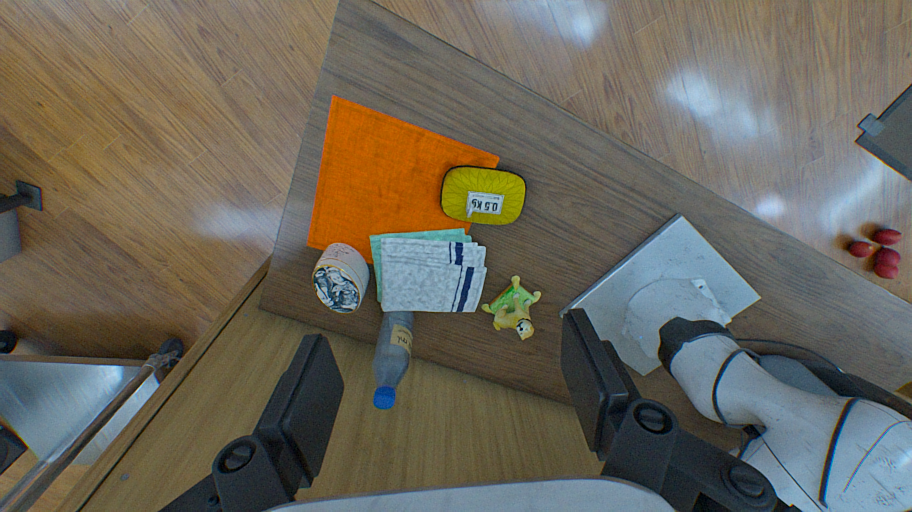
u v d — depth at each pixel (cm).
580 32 112.7
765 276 71.4
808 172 139.2
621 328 75.0
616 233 65.2
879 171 140.1
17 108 117.5
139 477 43.5
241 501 8.5
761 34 114.9
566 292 71.6
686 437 9.4
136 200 134.6
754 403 47.4
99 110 118.7
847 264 162.1
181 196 134.5
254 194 135.2
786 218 149.0
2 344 158.3
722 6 110.7
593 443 11.1
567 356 13.3
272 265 65.9
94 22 106.7
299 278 67.5
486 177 54.8
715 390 51.6
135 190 132.7
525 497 7.4
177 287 154.7
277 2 106.0
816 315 77.2
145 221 138.9
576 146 57.0
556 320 75.2
